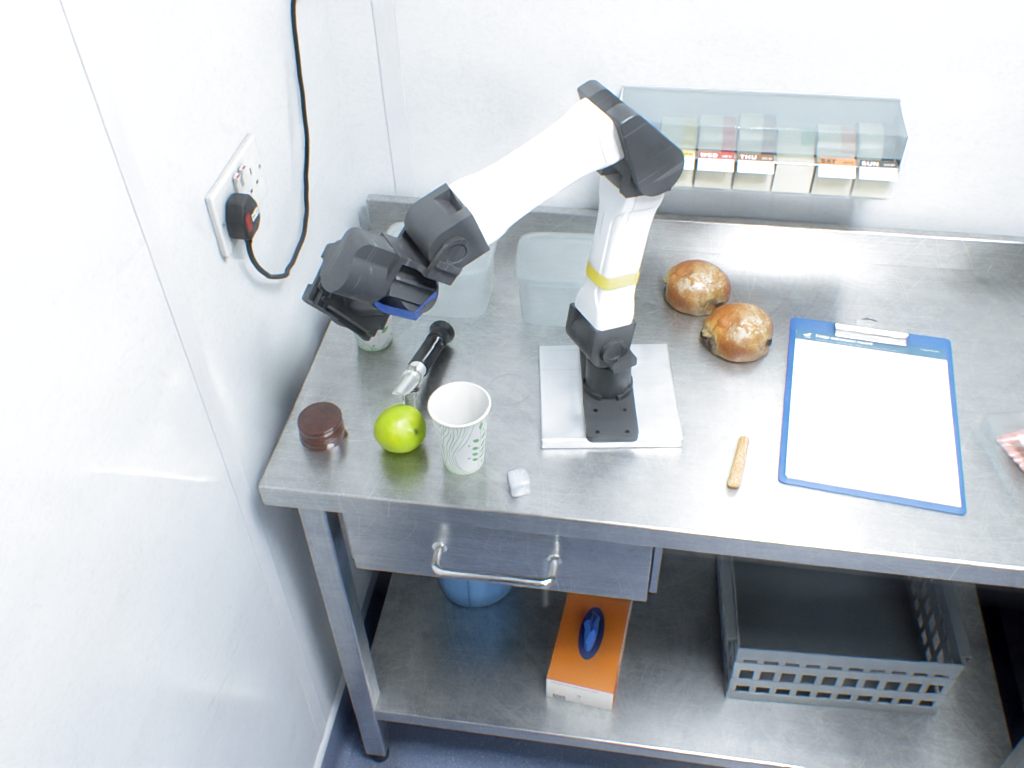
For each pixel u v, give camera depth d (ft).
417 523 4.303
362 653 5.301
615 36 4.658
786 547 3.909
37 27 2.604
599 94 3.451
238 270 4.020
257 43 4.021
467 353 4.745
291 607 5.068
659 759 6.194
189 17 3.429
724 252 5.266
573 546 4.247
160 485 3.515
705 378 4.581
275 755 5.036
